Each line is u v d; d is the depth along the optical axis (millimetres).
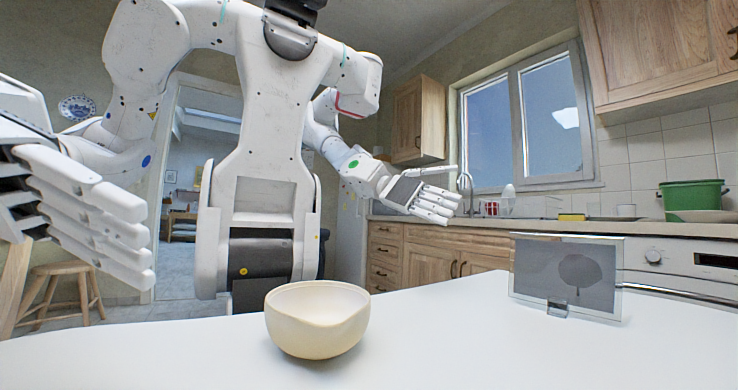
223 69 2142
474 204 1834
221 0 343
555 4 1363
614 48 880
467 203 1890
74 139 295
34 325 1125
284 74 413
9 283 885
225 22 353
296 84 427
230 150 5991
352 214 2270
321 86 2756
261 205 432
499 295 440
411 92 2123
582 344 239
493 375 198
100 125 367
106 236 120
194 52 1990
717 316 294
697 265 530
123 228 112
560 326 292
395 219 1739
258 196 430
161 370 170
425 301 405
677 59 713
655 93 762
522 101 1691
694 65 683
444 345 257
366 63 552
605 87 914
